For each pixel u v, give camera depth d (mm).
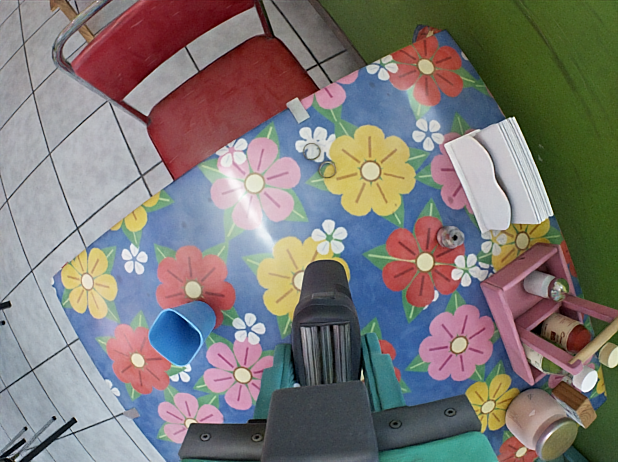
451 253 468
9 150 1241
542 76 429
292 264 472
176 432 480
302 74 764
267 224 472
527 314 449
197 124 764
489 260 467
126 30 461
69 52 1228
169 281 476
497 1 412
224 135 764
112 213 1234
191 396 478
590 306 351
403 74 465
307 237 471
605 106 334
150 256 476
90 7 385
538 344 364
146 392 480
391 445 98
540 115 489
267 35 746
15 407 1268
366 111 467
